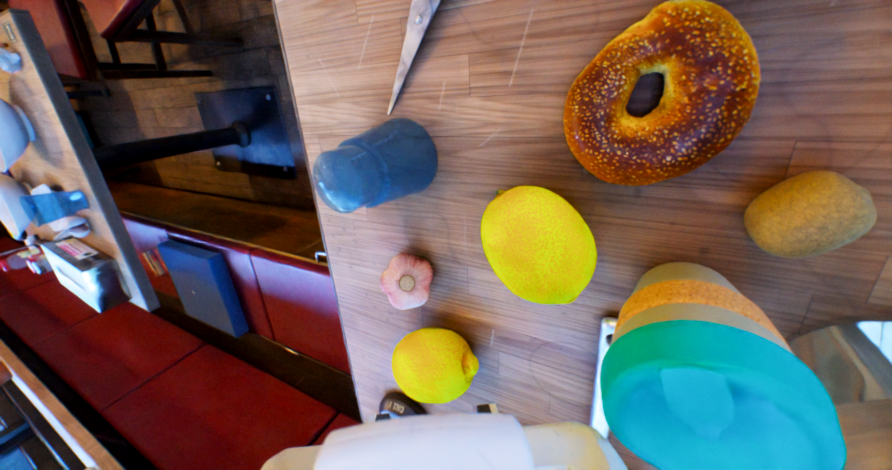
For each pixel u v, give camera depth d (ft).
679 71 0.624
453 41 0.876
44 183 3.082
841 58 0.576
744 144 0.675
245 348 4.340
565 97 0.798
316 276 3.098
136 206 5.561
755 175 0.684
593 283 0.928
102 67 4.852
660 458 0.593
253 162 5.224
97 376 3.911
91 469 2.646
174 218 4.864
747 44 0.578
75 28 3.694
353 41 1.018
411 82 0.975
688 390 0.481
